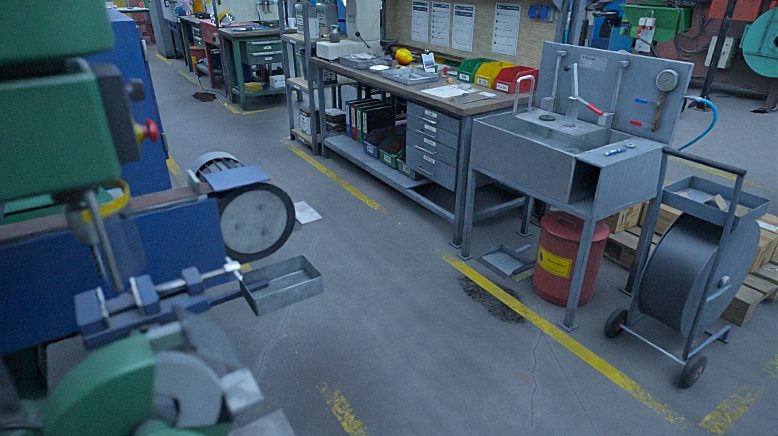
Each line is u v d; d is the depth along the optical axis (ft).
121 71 8.128
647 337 7.644
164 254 4.201
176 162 14.379
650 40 22.462
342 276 9.140
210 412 2.321
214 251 4.452
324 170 13.809
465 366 7.099
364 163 12.593
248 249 4.715
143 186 9.036
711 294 6.434
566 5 9.058
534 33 9.817
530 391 6.684
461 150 9.164
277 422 2.813
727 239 5.785
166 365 2.086
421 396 6.608
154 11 29.217
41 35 1.997
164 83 23.831
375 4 12.801
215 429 2.290
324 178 13.300
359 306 8.341
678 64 6.891
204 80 24.431
